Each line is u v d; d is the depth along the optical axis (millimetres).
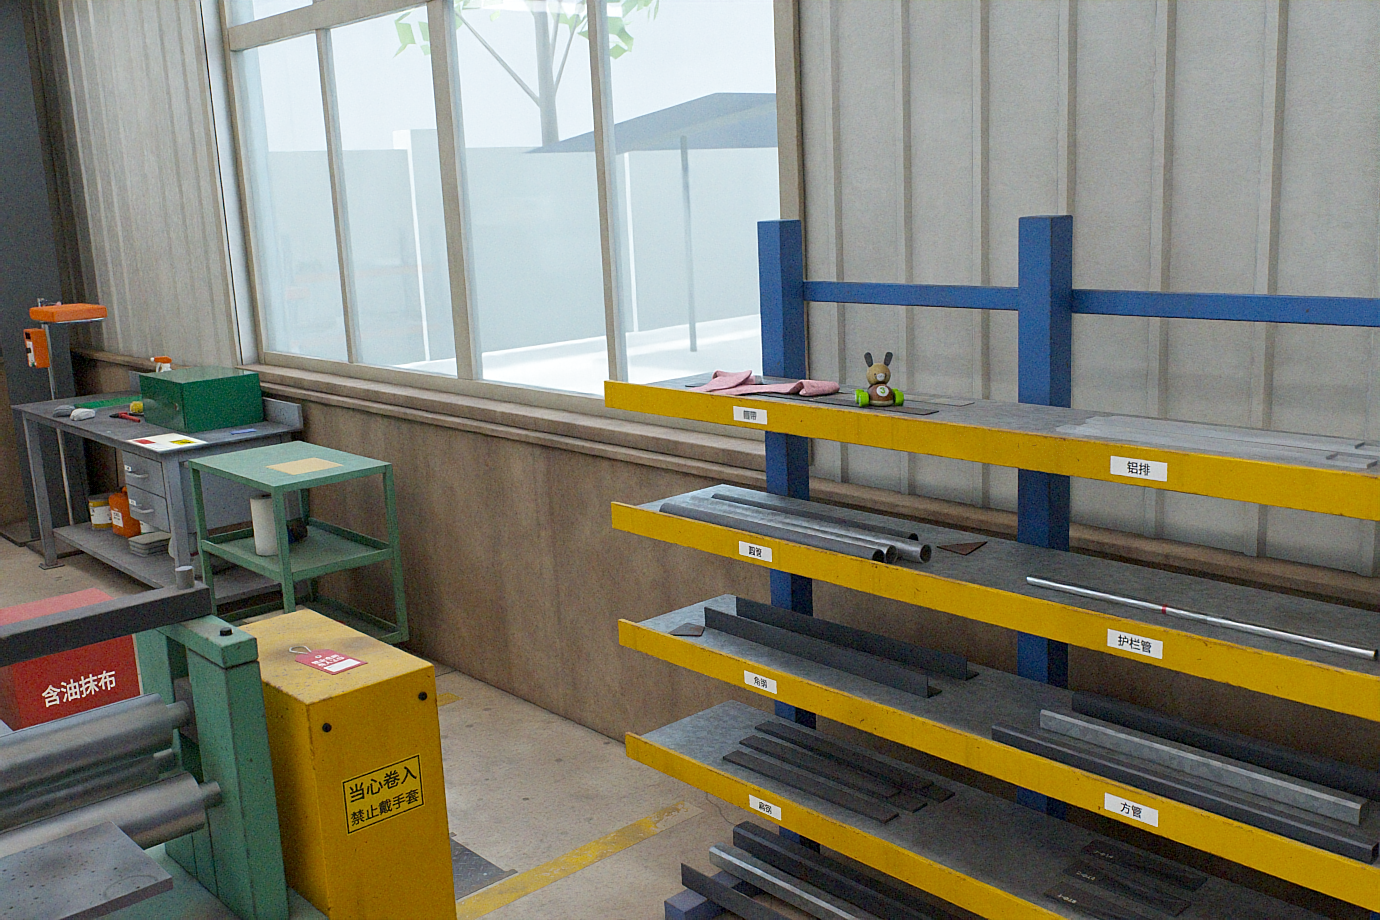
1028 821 2846
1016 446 2319
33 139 7117
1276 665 2033
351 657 2346
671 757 3215
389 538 4916
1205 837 2174
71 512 7207
